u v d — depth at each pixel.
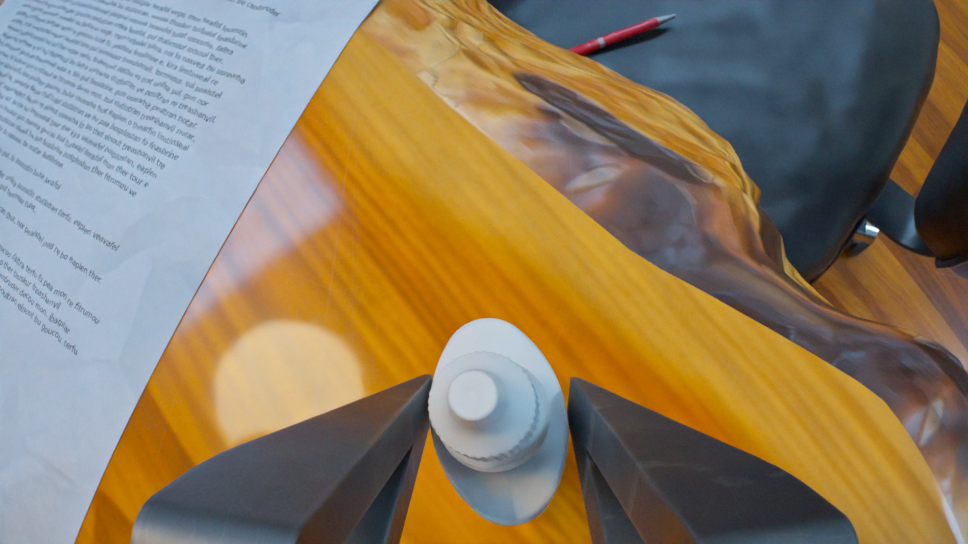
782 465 0.186
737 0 0.595
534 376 0.126
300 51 0.247
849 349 0.195
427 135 0.230
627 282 0.208
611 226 0.214
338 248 0.222
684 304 0.204
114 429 0.211
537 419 0.114
